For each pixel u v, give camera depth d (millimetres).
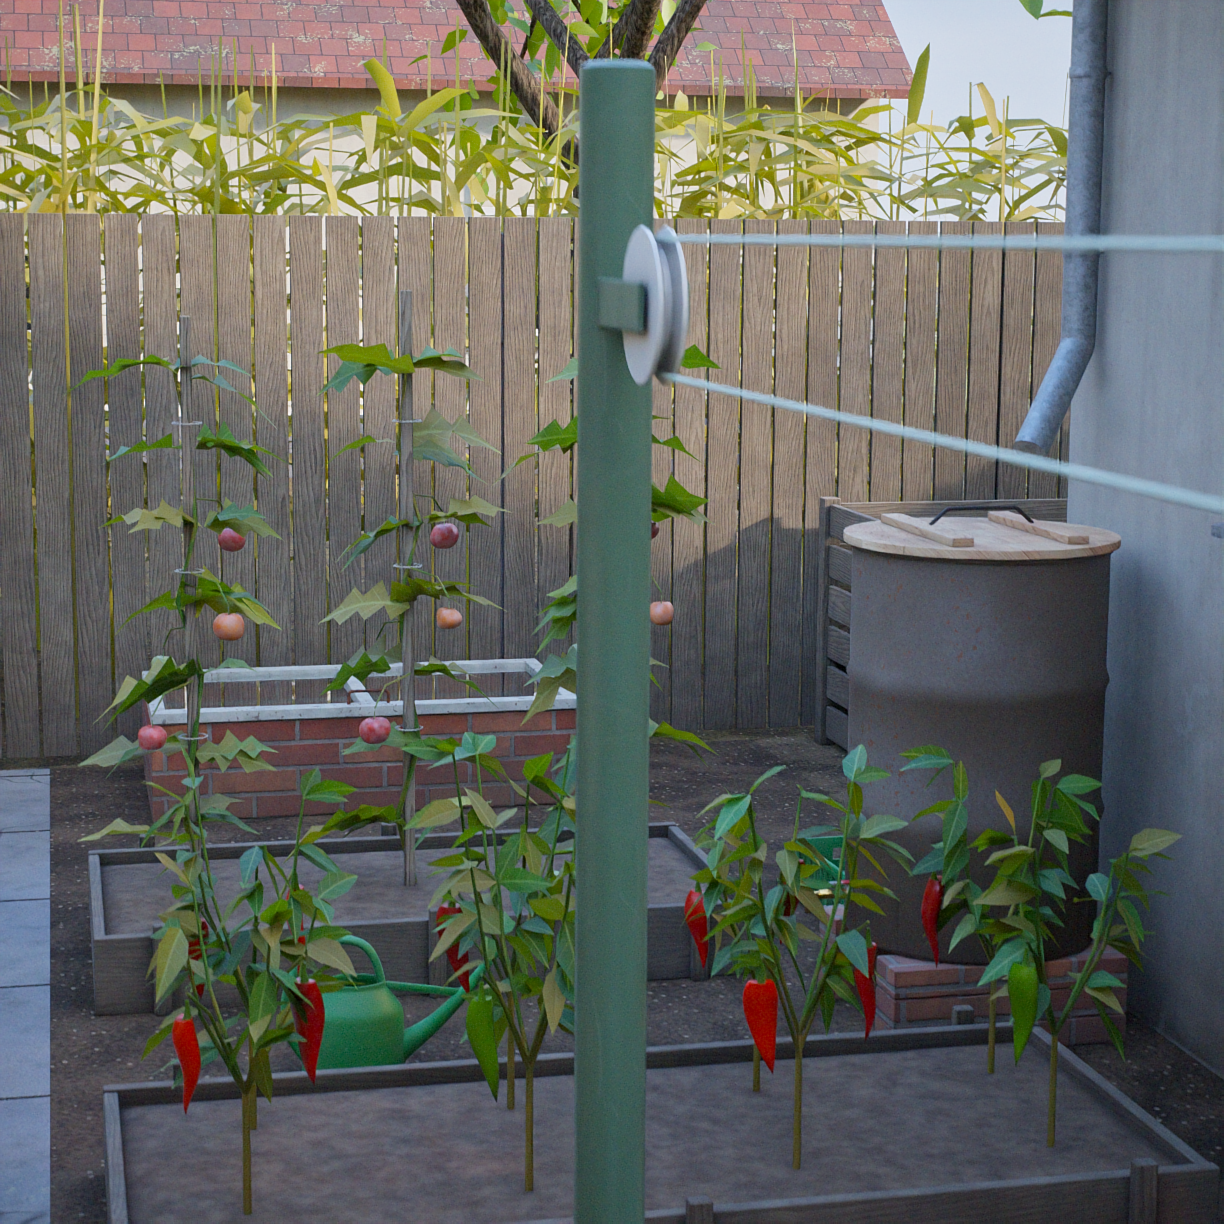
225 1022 3956
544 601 8159
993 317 8367
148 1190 4023
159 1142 4231
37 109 9354
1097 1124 4348
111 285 7680
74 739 7874
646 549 1548
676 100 9601
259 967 4177
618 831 1564
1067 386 5423
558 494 8114
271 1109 4397
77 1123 4739
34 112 9384
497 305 7973
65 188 8284
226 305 7771
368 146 8340
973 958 5141
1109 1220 4053
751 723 8393
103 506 7780
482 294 7956
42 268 7626
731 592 8304
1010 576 5013
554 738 7385
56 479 7735
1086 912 5248
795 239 1156
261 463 5701
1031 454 5394
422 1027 5018
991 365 8392
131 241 7673
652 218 1522
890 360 8306
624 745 1556
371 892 5850
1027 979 4063
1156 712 5293
